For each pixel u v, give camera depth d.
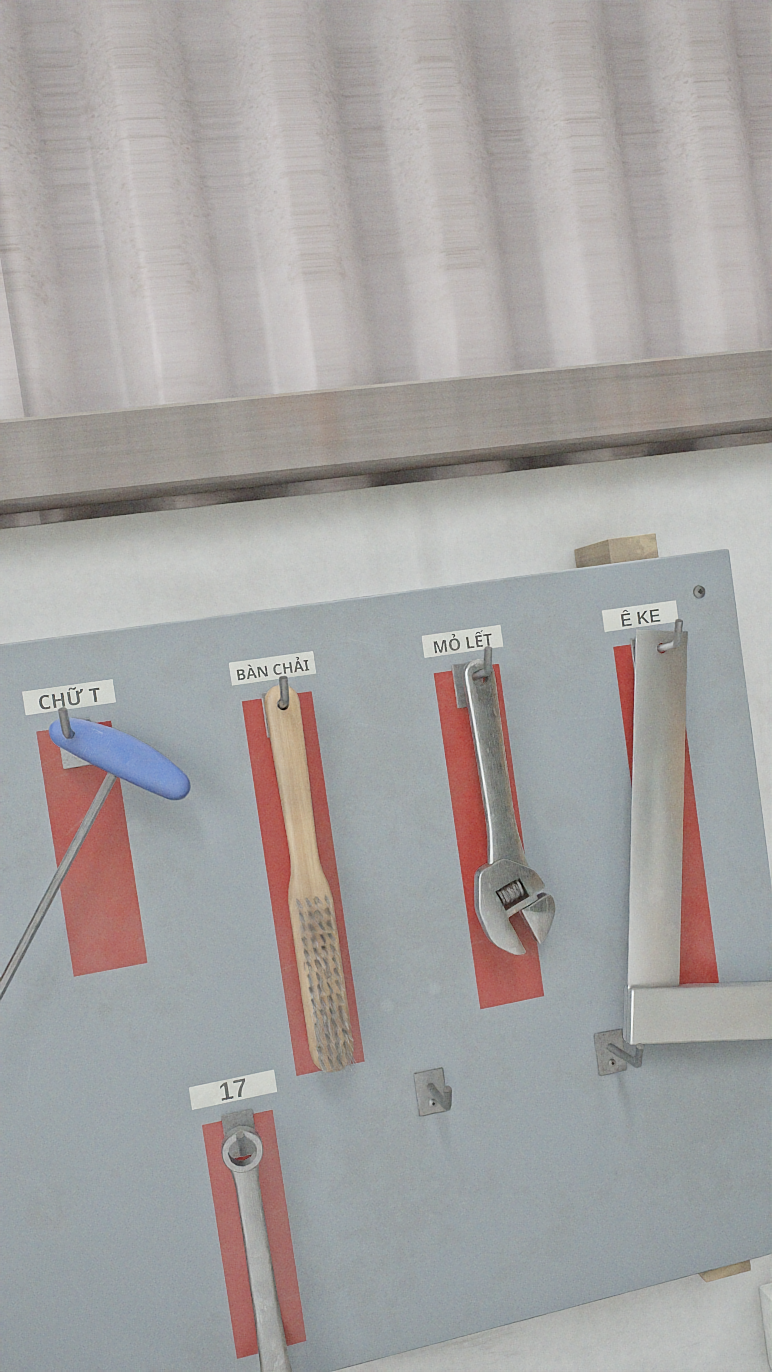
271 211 0.884
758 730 0.958
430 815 0.806
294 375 0.889
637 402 0.879
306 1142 0.791
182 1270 0.775
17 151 0.841
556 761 0.824
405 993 0.804
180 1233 0.775
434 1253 0.811
